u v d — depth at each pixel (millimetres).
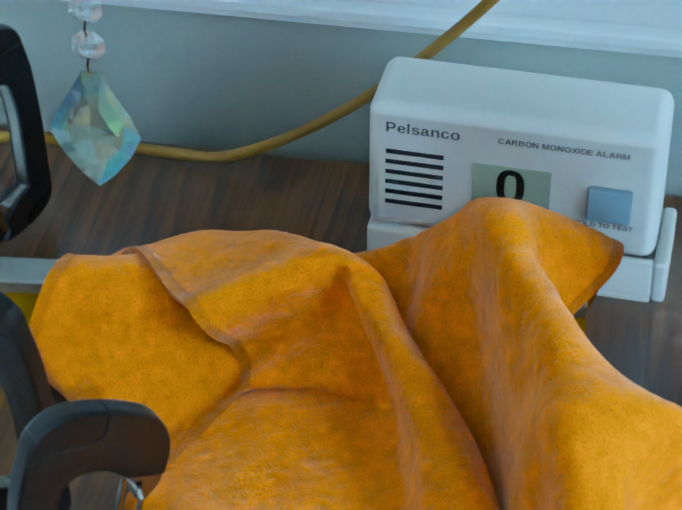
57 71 946
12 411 693
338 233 873
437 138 811
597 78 899
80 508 734
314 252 749
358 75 919
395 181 827
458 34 829
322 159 921
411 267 773
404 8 888
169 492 708
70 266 781
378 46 909
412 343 722
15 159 861
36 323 775
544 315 665
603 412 625
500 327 688
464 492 664
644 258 851
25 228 872
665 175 831
